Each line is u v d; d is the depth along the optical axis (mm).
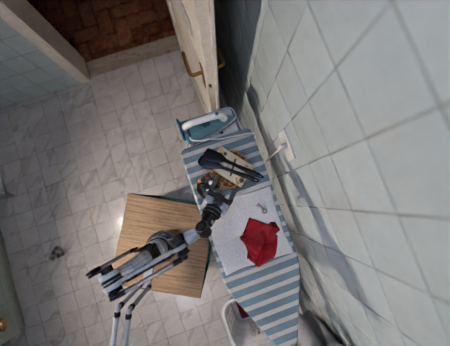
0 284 1657
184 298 1836
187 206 1240
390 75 335
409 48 294
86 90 2001
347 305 818
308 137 673
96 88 2006
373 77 366
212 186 893
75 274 1830
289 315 1011
